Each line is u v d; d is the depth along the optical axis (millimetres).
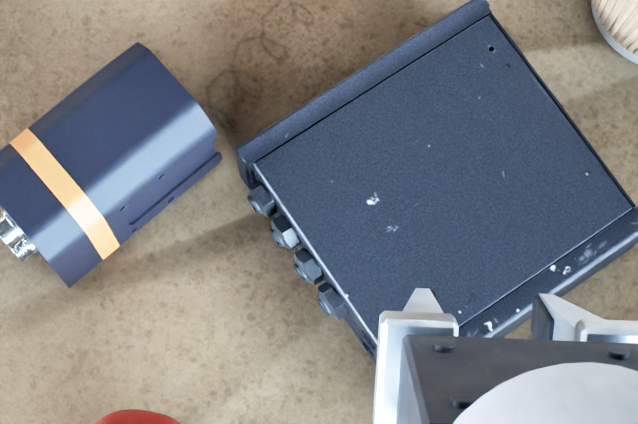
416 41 662
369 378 668
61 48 710
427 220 640
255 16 715
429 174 645
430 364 390
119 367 668
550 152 649
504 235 638
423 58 660
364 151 648
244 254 683
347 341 672
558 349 409
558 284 633
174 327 673
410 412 379
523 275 634
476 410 323
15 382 666
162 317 675
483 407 321
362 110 653
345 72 707
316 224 639
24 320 674
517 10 717
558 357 401
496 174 646
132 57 632
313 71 707
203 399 665
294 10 716
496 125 652
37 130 623
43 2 716
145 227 686
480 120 652
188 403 664
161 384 666
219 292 678
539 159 648
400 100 655
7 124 699
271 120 700
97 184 614
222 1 717
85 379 667
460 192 643
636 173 695
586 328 426
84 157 616
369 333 627
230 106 702
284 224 649
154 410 663
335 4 717
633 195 692
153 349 671
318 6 716
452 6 717
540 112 654
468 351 403
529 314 651
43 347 670
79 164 615
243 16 715
